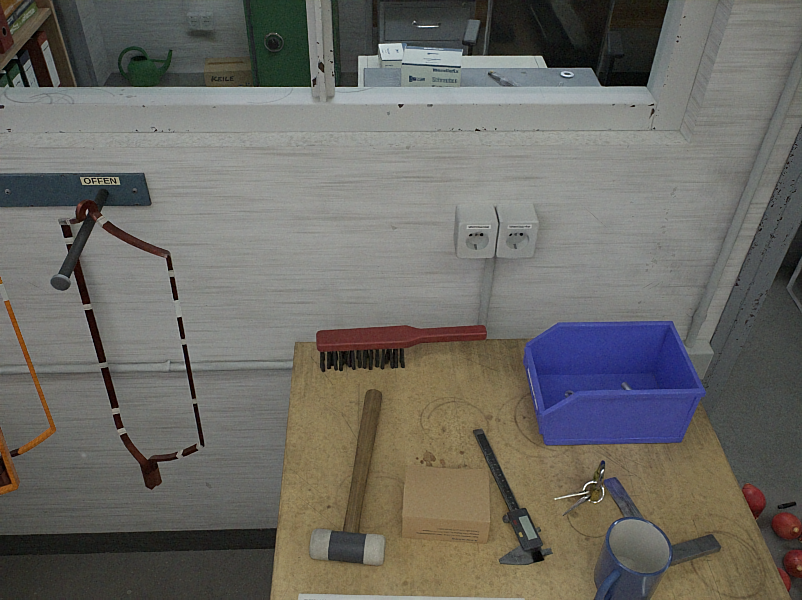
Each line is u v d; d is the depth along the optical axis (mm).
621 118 1176
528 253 1231
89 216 1107
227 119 1150
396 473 1100
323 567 984
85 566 1879
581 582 974
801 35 1051
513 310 1388
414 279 1328
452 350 1297
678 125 1188
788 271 2844
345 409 1192
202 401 1527
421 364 1270
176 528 1843
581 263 1318
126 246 1253
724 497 1078
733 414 2296
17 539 1848
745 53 1066
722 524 1044
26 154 1129
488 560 996
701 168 1194
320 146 1140
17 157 1132
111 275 1294
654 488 1087
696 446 1147
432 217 1238
